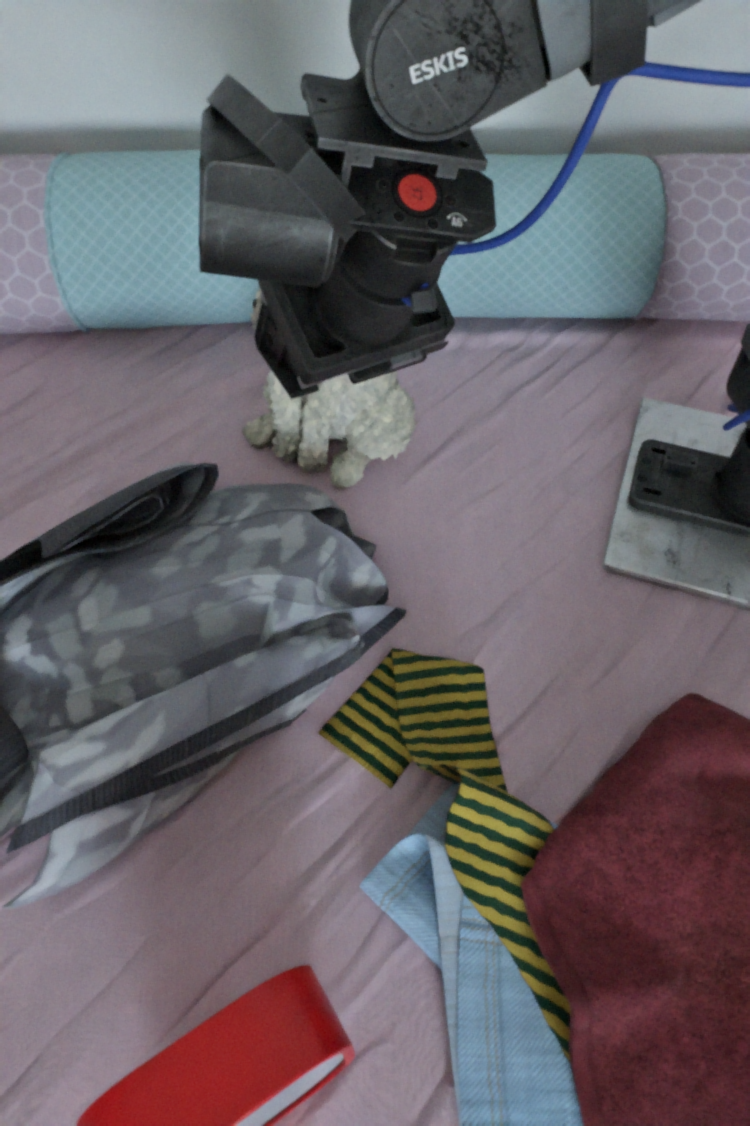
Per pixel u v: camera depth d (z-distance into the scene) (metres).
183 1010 0.409
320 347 0.457
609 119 0.771
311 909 0.440
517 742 0.502
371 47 0.299
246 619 0.513
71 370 0.731
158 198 0.668
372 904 0.442
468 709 0.511
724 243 0.684
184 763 0.444
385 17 0.292
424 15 0.294
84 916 0.438
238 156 0.324
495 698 0.522
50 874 0.412
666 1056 0.386
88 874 0.432
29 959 0.424
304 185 0.322
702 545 0.593
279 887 0.447
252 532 0.541
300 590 0.510
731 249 0.686
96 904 0.441
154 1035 0.402
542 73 0.317
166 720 0.442
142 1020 0.406
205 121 0.343
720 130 0.783
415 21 0.295
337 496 0.633
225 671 0.467
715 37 0.717
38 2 0.678
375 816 0.474
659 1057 0.386
